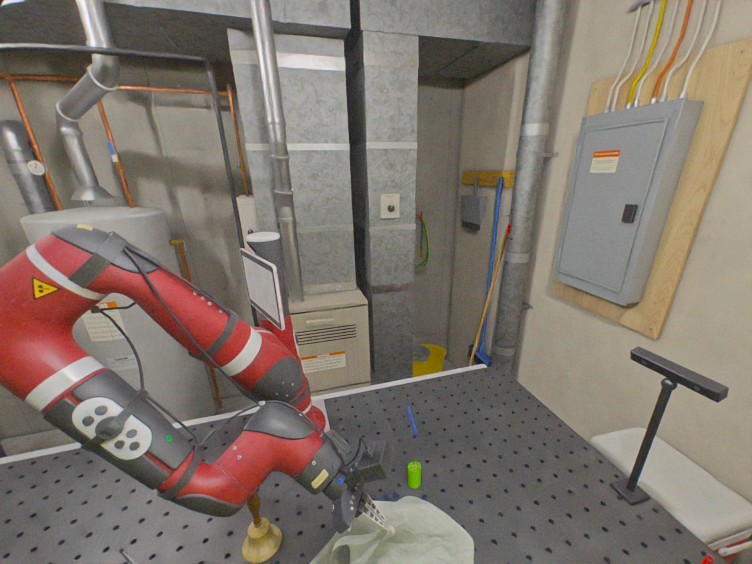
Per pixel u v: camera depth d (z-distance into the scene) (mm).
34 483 906
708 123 1032
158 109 1884
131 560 710
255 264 846
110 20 1329
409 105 1587
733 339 1053
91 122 1827
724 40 987
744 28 938
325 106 1593
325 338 1804
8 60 1654
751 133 957
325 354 1839
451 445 1001
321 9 1362
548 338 1823
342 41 1519
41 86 1724
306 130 1607
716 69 999
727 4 965
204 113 1948
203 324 578
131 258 495
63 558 729
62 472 937
